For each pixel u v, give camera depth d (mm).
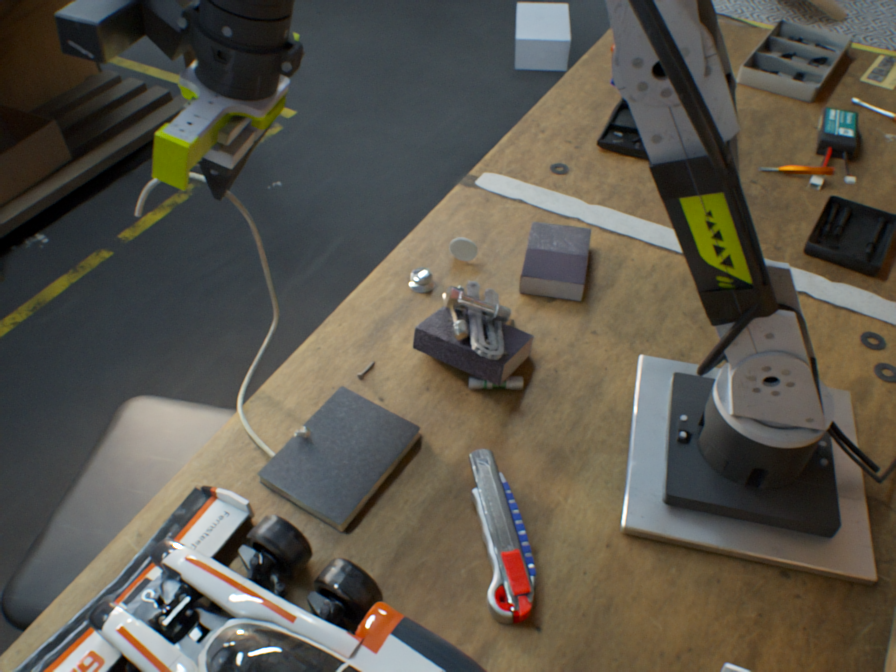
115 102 2494
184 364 1791
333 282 1986
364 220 2170
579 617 578
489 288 818
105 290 1978
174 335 1859
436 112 2586
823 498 617
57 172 2191
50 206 2243
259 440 693
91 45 440
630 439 689
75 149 2287
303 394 737
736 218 446
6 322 1900
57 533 981
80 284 1996
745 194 956
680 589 592
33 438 1645
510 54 2882
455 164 2363
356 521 639
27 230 2163
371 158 2393
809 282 838
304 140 2474
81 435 1649
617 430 701
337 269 2022
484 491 637
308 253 2071
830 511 608
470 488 660
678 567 605
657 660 554
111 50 449
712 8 418
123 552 621
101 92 2576
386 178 2315
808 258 867
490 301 788
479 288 839
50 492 1548
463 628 573
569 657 557
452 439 697
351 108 2614
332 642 502
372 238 2112
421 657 496
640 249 882
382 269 864
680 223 472
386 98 2659
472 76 2763
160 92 2513
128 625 517
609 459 679
